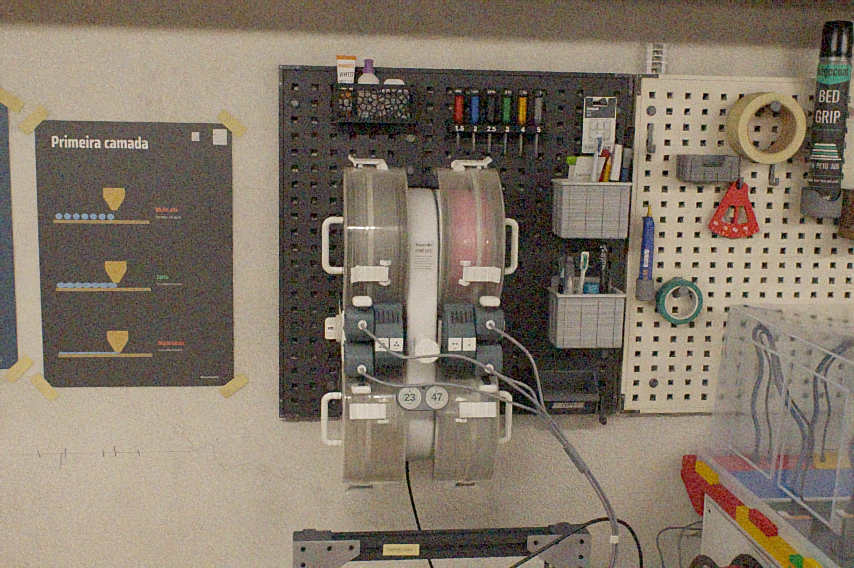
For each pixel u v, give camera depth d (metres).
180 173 1.654
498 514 1.811
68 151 1.630
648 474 1.831
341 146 1.657
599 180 1.661
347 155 1.660
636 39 1.705
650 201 1.729
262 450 1.745
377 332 1.452
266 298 1.705
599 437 1.809
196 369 1.707
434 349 1.444
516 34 1.682
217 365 1.710
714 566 1.497
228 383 1.718
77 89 1.619
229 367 1.713
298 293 1.687
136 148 1.640
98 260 1.660
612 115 1.685
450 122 1.667
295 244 1.674
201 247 1.677
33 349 1.675
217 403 1.723
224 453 1.738
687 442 1.829
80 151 1.632
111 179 1.643
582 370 1.715
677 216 1.738
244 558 1.772
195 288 1.686
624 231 1.662
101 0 1.602
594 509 1.830
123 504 1.733
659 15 1.703
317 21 1.643
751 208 1.736
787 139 1.698
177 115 1.642
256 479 1.752
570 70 1.701
